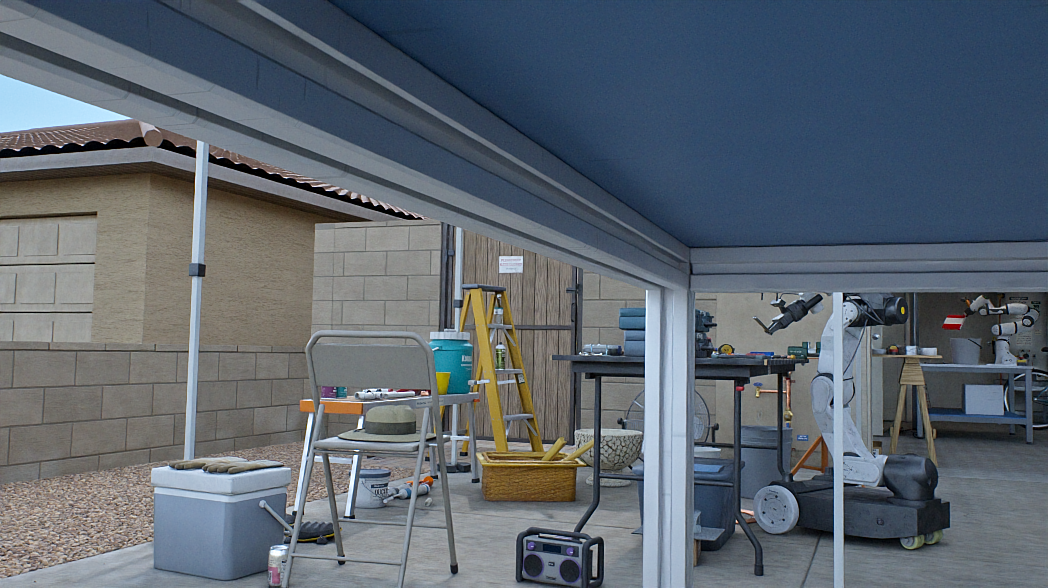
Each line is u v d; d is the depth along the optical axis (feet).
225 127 0.825
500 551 11.286
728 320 21.299
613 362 10.706
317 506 14.204
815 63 1.000
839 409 8.738
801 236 2.442
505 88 1.120
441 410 20.193
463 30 0.919
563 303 22.975
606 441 16.744
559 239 1.556
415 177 1.020
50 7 0.547
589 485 17.036
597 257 1.838
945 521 12.260
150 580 9.565
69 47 0.594
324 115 0.832
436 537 12.047
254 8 0.741
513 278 23.521
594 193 1.714
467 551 11.248
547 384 22.978
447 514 9.877
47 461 16.667
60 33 0.567
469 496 15.473
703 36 0.922
